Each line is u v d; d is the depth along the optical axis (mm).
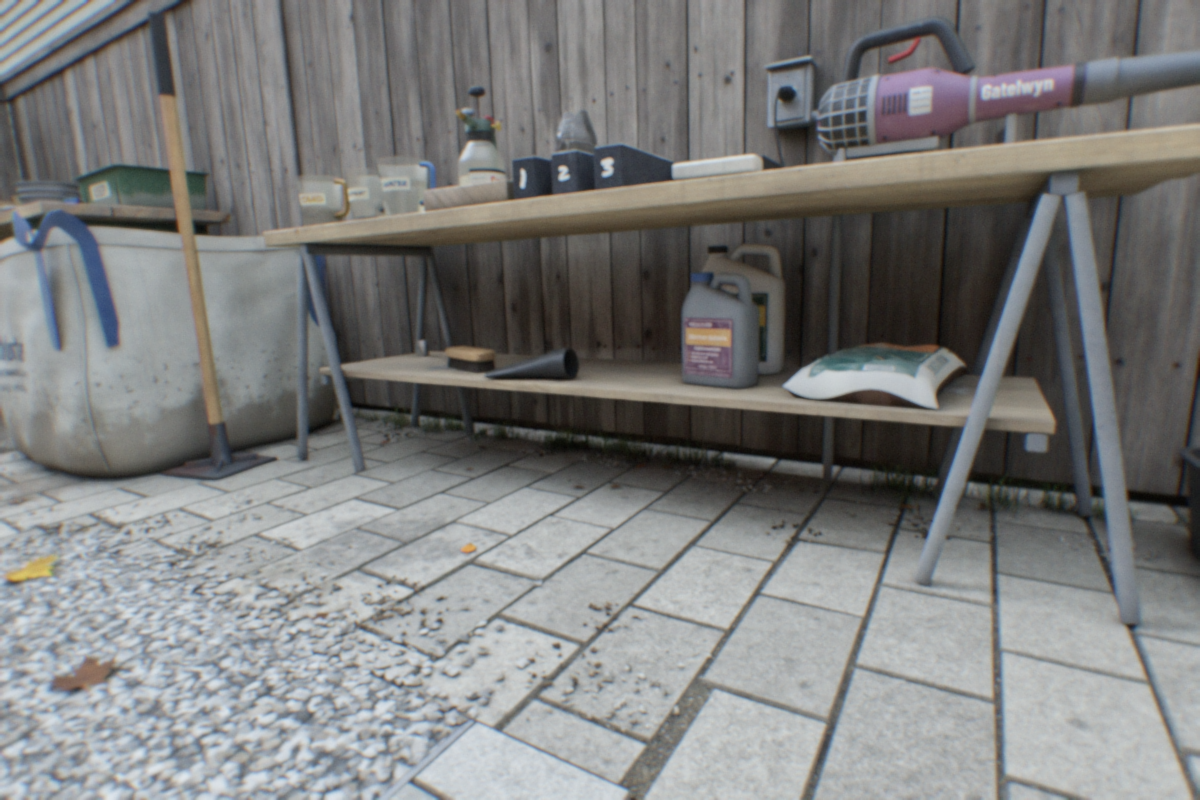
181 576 1059
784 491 1391
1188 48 1021
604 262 1689
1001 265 1222
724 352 1161
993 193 1004
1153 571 969
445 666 788
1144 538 1085
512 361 1683
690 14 1445
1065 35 1103
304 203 1616
